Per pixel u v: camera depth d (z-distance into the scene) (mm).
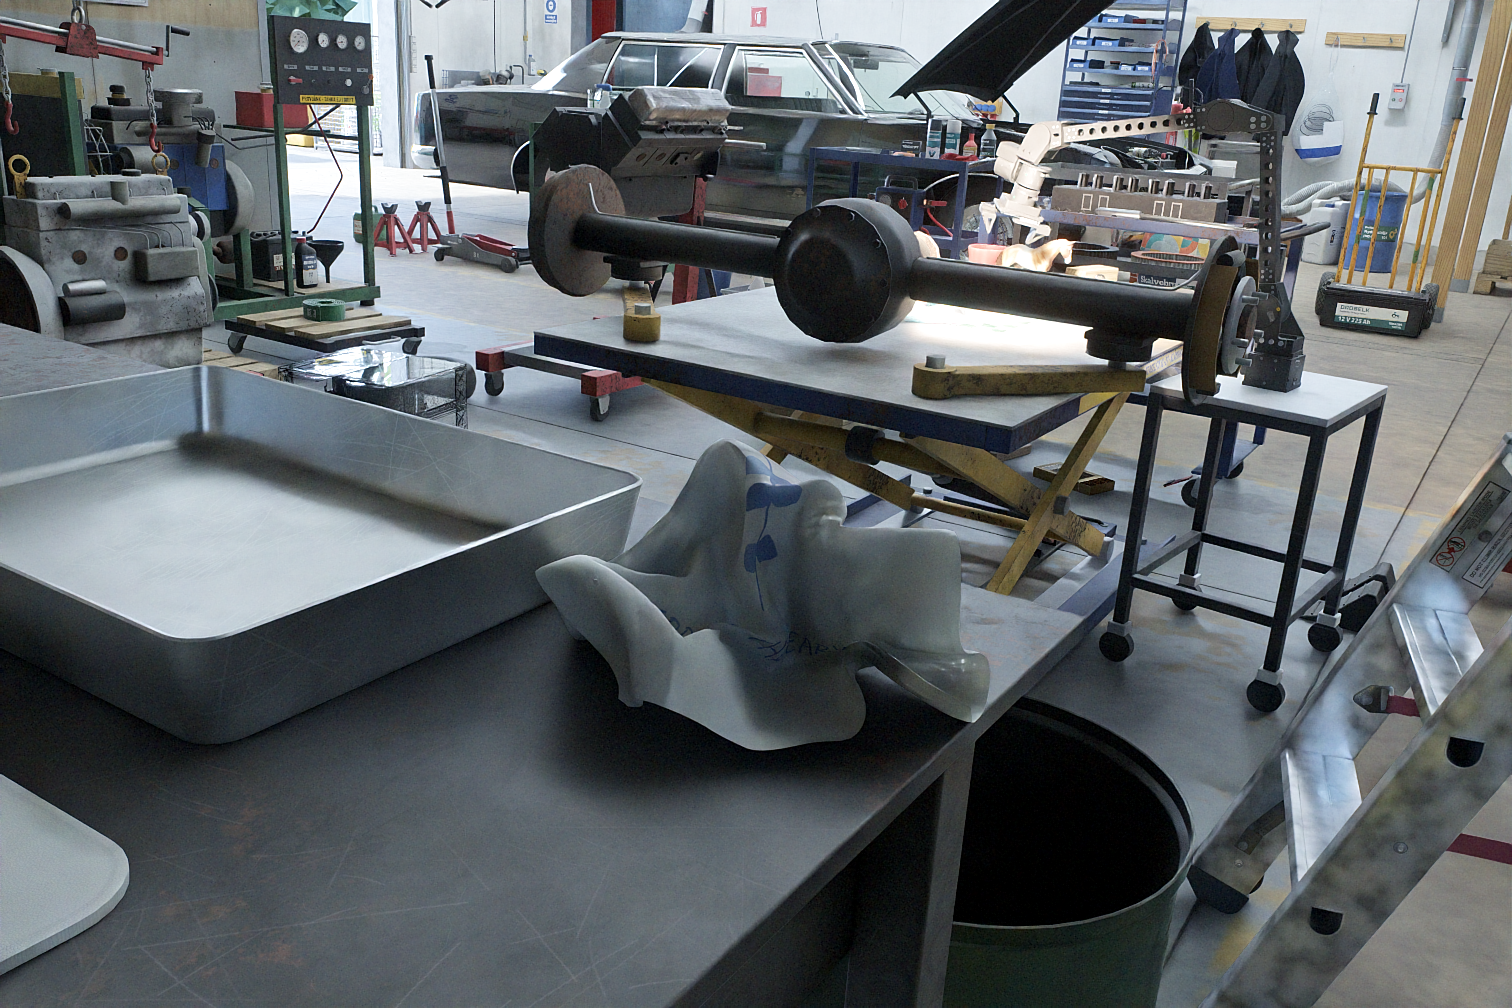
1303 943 1455
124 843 405
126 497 700
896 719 514
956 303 2263
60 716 478
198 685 444
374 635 504
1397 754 2401
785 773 469
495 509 693
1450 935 1878
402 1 13180
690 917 386
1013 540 3427
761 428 2694
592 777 459
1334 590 2789
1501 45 7031
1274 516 3762
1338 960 1447
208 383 808
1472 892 1986
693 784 458
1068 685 2602
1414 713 1719
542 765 465
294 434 775
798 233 2313
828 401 2067
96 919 367
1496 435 4900
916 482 3879
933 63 7367
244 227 5682
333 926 373
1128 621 2707
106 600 570
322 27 5533
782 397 2113
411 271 7148
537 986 353
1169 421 4810
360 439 744
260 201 6332
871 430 2567
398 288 6599
